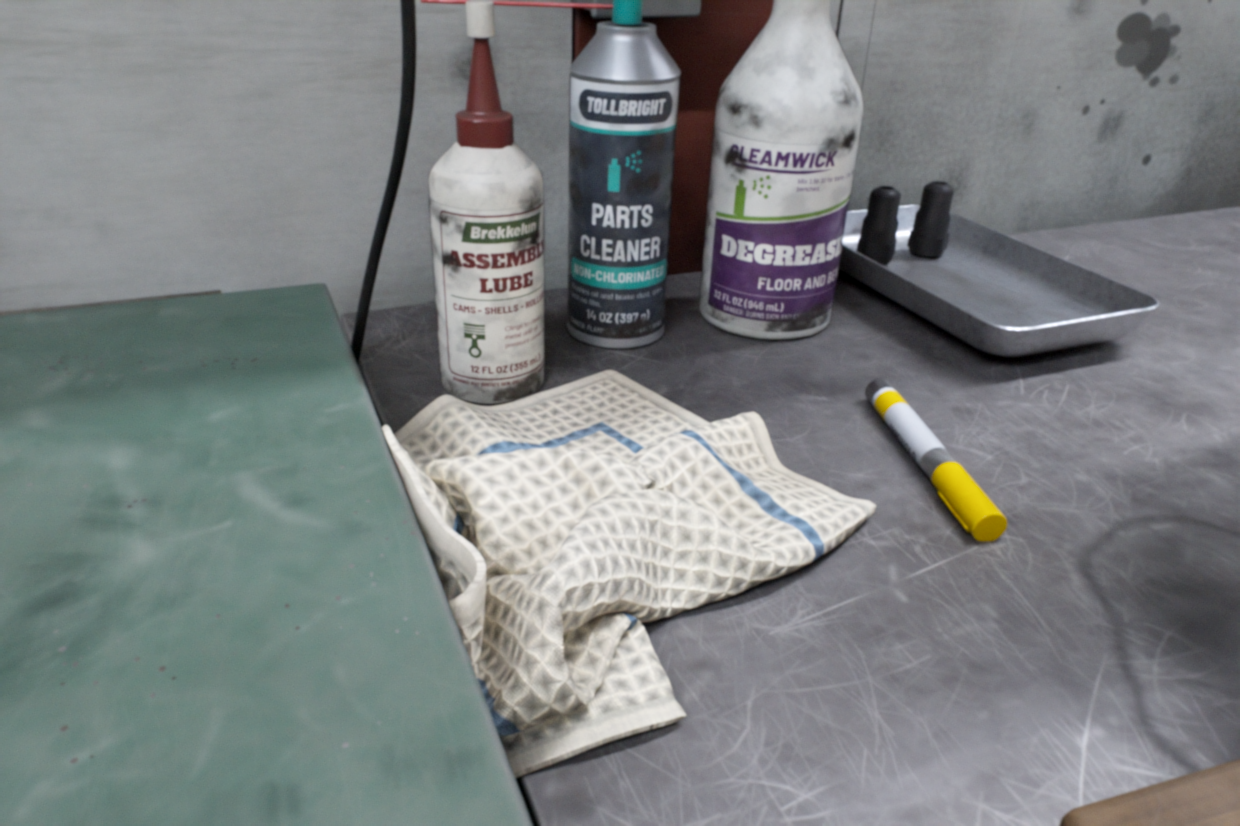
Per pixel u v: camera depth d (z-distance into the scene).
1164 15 0.806
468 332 0.508
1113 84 0.820
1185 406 0.559
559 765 0.314
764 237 0.588
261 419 0.386
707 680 0.350
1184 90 0.855
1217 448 0.516
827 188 0.577
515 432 0.489
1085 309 0.657
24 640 0.271
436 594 0.294
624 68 0.523
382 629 0.279
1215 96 0.874
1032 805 0.306
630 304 0.589
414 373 0.564
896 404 0.518
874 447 0.505
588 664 0.333
